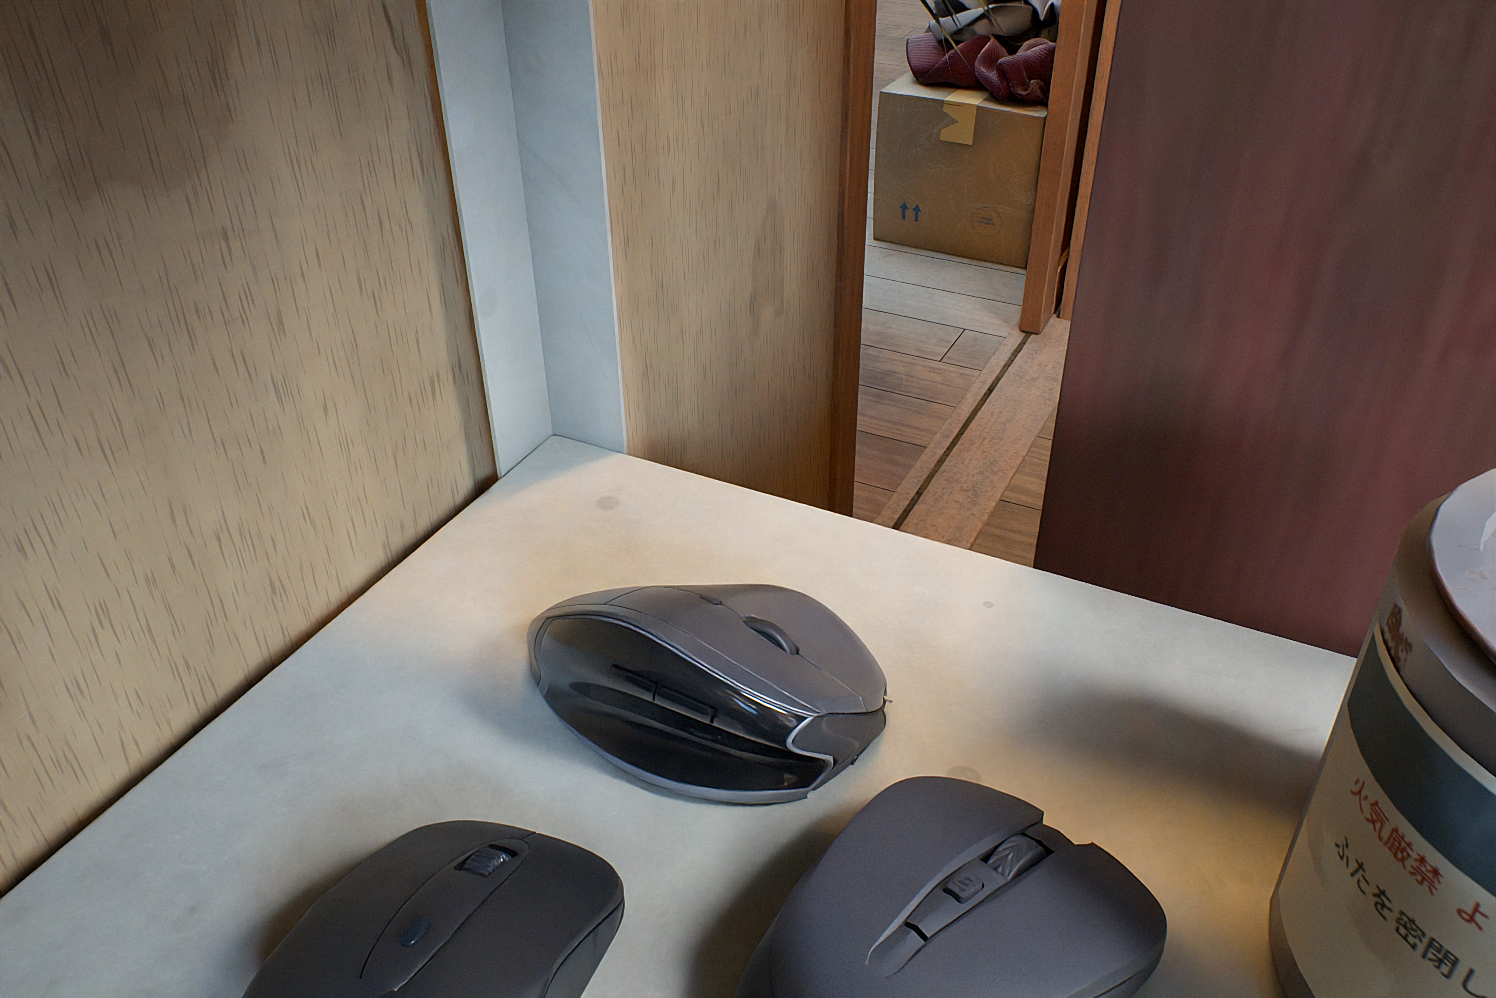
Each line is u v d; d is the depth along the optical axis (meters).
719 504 0.457
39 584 0.326
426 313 0.438
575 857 0.305
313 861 0.326
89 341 0.321
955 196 1.899
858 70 0.718
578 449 0.488
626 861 0.325
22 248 0.298
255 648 0.404
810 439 0.821
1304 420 0.423
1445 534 0.243
